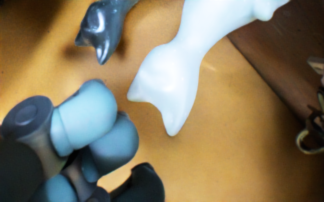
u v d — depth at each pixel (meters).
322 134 0.213
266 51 0.237
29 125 0.069
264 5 0.122
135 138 0.089
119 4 0.180
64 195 0.080
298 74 0.226
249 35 0.237
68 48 0.242
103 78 0.254
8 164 0.062
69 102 0.073
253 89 0.295
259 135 0.309
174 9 0.257
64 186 0.081
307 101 0.257
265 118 0.306
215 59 0.277
